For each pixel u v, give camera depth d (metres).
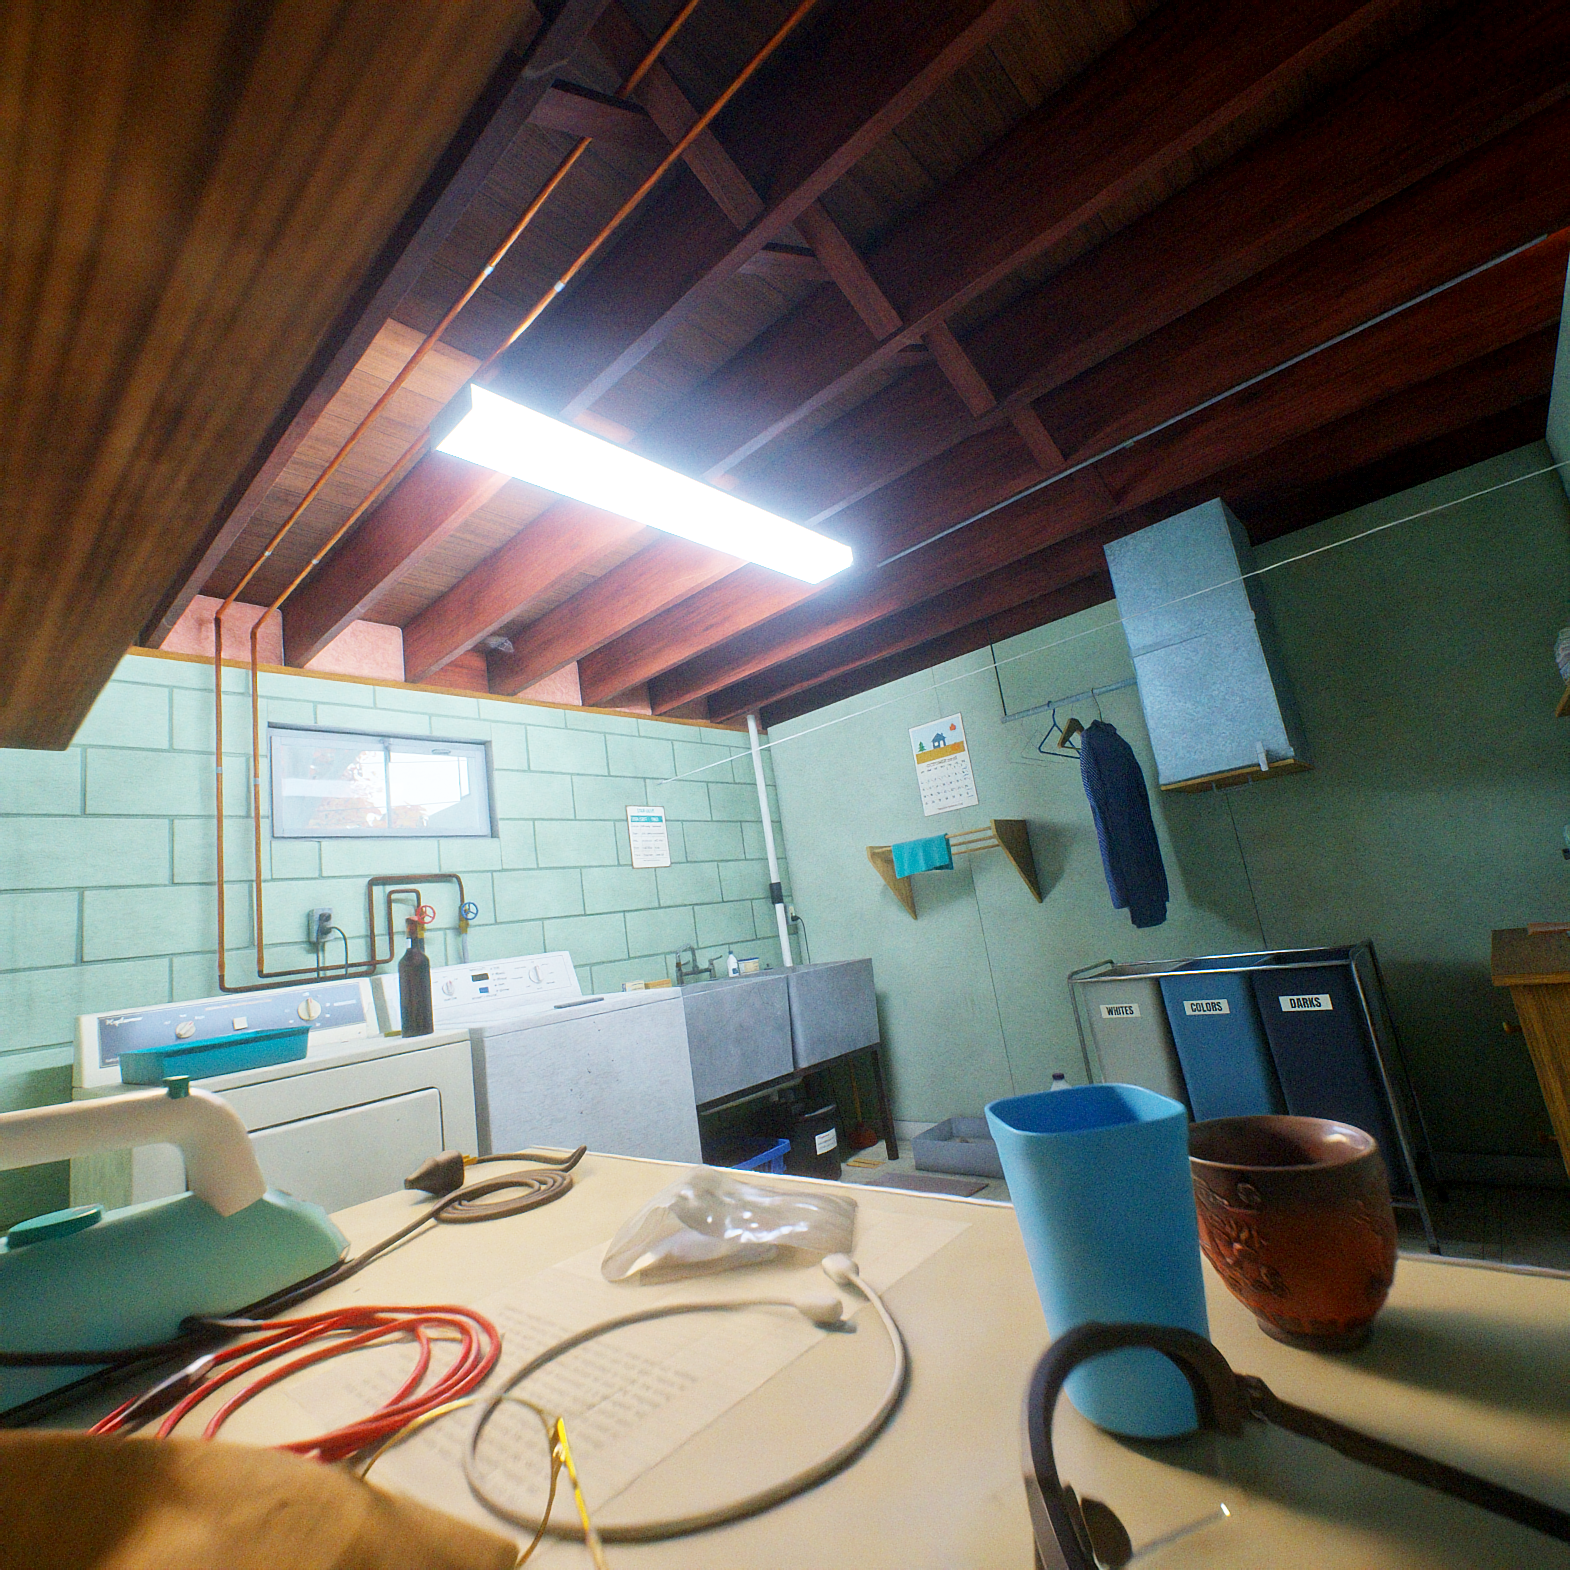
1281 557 2.856
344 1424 0.347
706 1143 3.277
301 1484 0.232
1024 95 1.392
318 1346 0.429
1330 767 2.729
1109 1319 0.265
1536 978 1.499
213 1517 0.219
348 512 2.313
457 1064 1.981
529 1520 0.265
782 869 4.311
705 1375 0.344
